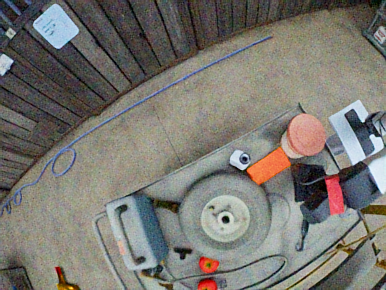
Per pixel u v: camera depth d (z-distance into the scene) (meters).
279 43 1.519
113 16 0.862
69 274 1.105
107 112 1.590
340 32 1.467
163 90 1.542
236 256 0.354
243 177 0.424
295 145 0.389
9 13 1.261
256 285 0.369
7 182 1.465
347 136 0.469
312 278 0.821
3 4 1.043
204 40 1.534
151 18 1.025
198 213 0.414
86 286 1.049
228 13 1.326
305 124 0.403
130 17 0.935
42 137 1.398
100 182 1.366
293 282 0.849
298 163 0.474
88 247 1.186
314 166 0.371
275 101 1.326
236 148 0.525
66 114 1.398
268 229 0.368
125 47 1.136
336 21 1.540
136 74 1.446
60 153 1.544
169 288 0.393
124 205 0.388
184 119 1.411
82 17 0.741
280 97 1.330
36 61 0.761
